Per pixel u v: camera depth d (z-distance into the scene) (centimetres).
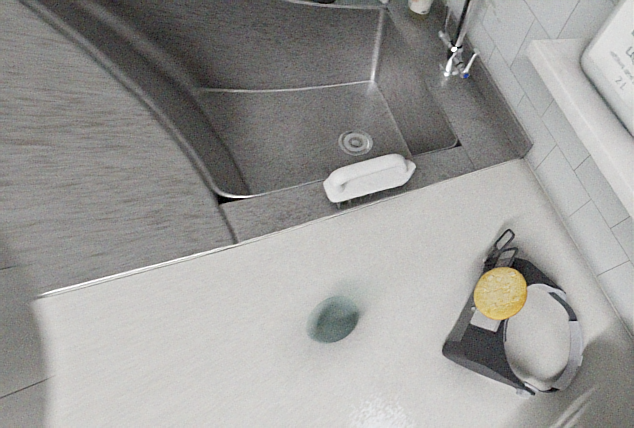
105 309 46.4
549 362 64.6
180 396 44.8
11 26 57.8
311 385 47.4
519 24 74.5
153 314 46.7
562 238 80.0
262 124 85.2
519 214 77.5
